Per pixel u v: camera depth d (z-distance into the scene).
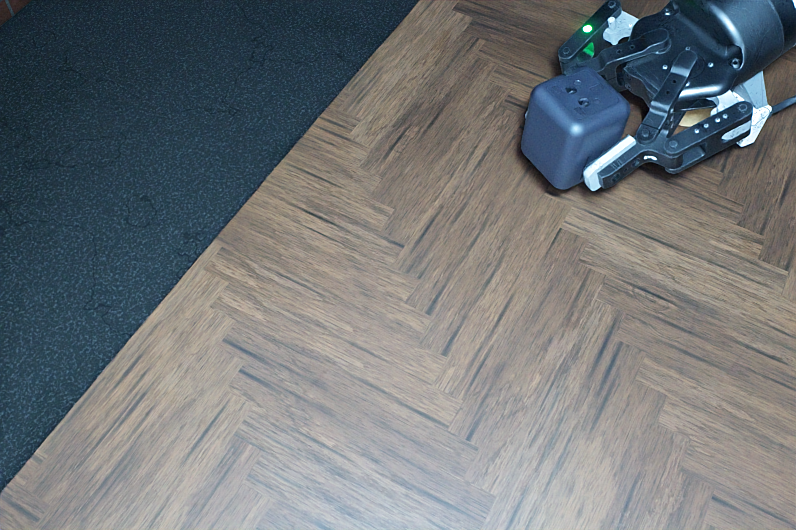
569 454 0.609
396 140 0.788
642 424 0.623
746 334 0.669
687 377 0.646
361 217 0.734
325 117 0.805
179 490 0.590
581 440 0.615
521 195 0.751
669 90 0.509
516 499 0.589
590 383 0.643
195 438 0.613
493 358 0.655
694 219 0.737
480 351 0.658
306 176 0.761
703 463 0.606
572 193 0.753
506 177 0.763
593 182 0.518
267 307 0.680
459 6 0.904
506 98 0.822
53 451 0.606
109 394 0.633
